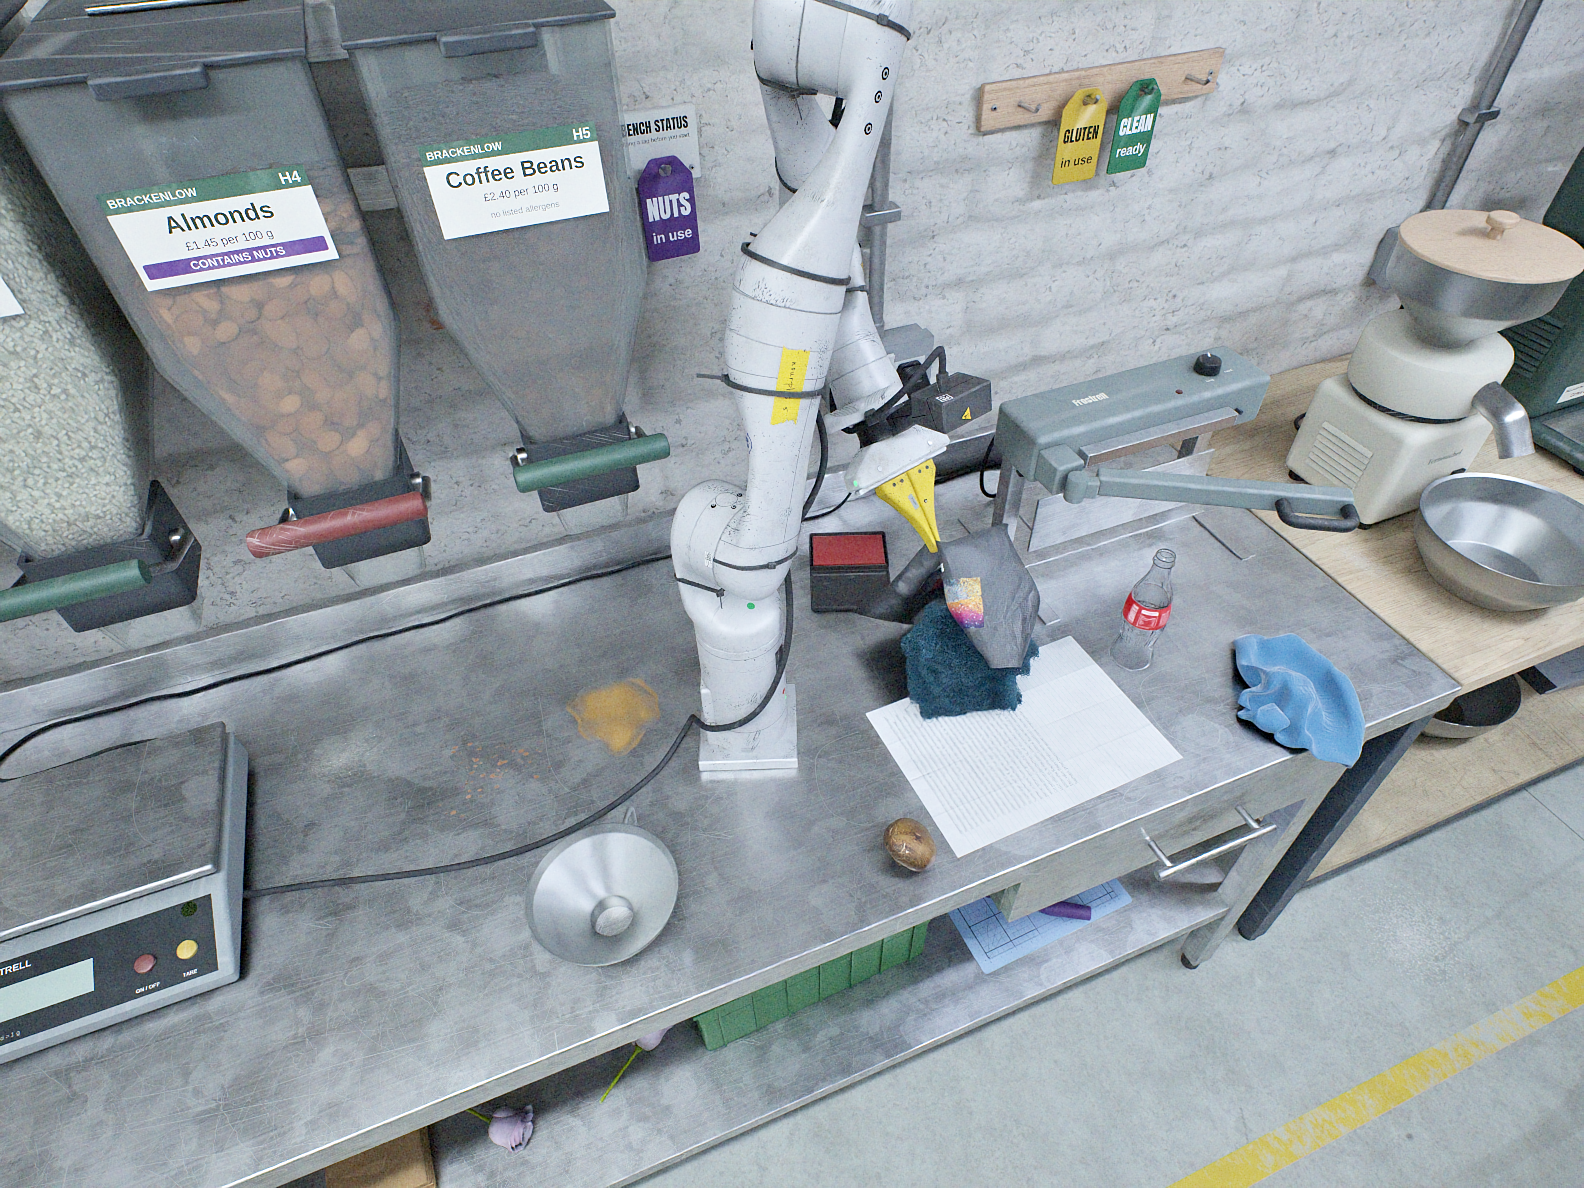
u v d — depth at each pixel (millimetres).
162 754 973
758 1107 1337
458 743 1063
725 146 980
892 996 1447
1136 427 1109
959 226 1153
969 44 1005
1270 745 1034
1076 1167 1502
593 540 1233
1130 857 1075
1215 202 1283
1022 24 1016
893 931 920
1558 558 1255
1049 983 1456
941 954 1494
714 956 875
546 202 653
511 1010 843
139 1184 749
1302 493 1013
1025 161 1130
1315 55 1184
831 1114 1567
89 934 853
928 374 1230
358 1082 801
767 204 1045
